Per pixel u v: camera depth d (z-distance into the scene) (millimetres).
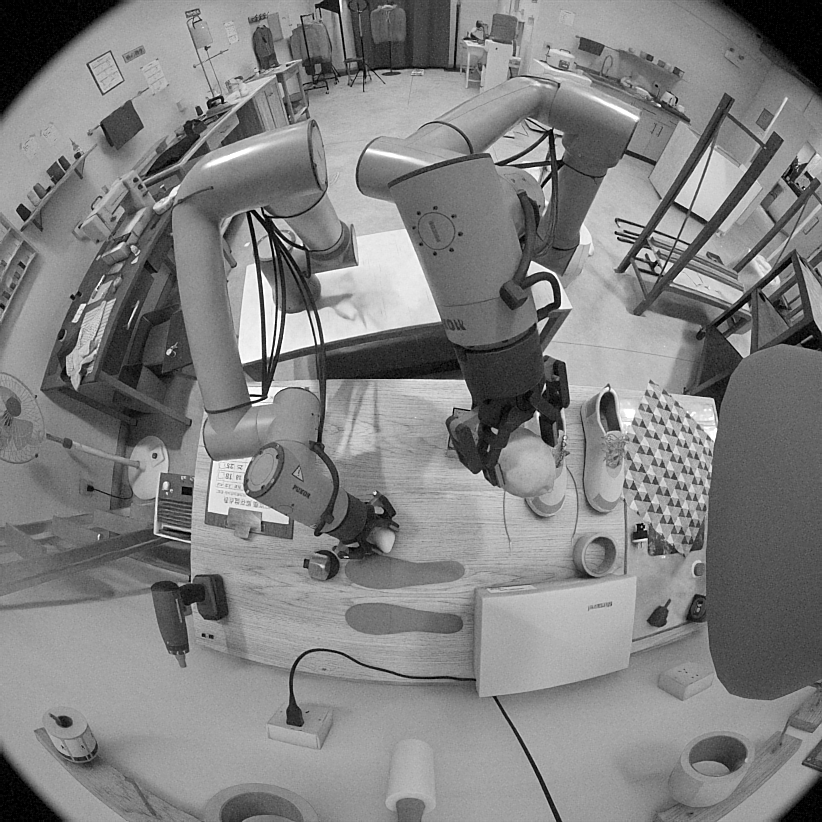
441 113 2404
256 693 448
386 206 1911
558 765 264
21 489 674
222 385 419
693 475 653
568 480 661
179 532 972
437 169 161
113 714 205
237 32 978
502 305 220
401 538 634
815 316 541
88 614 475
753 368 73
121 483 1436
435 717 441
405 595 606
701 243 1002
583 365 1605
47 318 780
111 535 1294
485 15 1930
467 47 2074
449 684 576
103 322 852
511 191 204
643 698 376
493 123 281
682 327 1697
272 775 233
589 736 316
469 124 264
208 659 530
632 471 662
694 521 623
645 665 502
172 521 928
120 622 529
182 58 726
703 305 1764
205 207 309
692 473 654
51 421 895
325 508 440
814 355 53
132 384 1436
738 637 51
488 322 229
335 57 2785
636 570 606
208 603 542
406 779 208
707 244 1984
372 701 494
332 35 2298
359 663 557
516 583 610
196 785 159
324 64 2364
